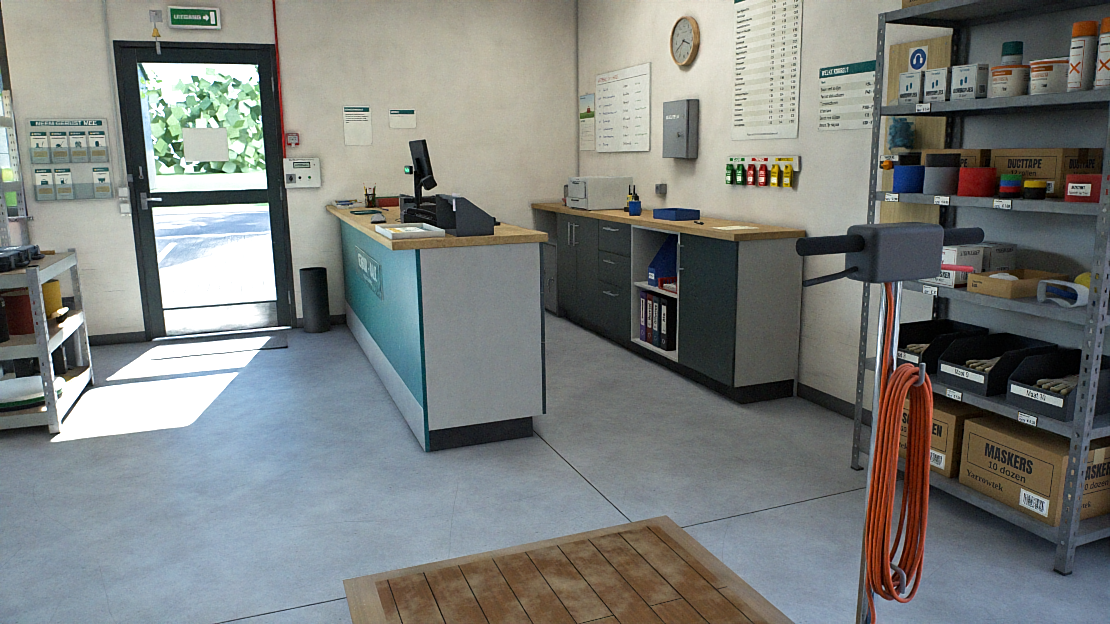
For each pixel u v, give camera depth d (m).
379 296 4.328
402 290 3.643
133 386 4.513
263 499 2.980
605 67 6.011
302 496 3.004
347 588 2.346
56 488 3.090
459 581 2.343
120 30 5.250
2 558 2.532
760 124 4.256
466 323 3.408
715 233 3.978
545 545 2.567
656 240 4.965
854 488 3.000
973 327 3.007
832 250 1.329
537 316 3.526
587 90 6.361
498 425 3.551
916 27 3.213
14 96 5.089
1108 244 2.141
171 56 5.394
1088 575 2.336
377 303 4.457
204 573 2.441
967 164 2.767
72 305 4.485
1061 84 2.296
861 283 3.648
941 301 3.204
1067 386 2.422
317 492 3.039
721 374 4.073
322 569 2.462
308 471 3.247
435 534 2.688
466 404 3.475
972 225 3.046
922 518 1.440
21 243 5.254
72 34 5.150
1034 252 2.806
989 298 2.518
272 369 4.849
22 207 5.213
